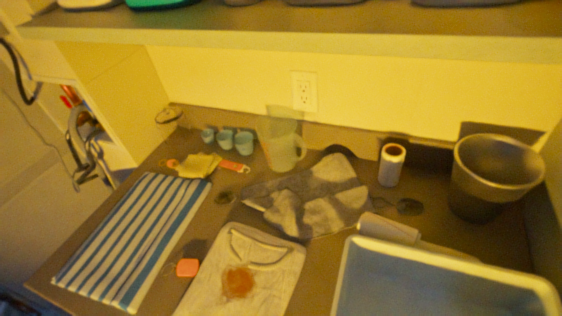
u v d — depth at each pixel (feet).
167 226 2.215
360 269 1.820
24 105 2.963
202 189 2.481
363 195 2.219
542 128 1.834
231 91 2.689
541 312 1.340
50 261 2.223
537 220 1.784
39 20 1.825
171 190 2.560
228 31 1.216
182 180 2.642
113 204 2.563
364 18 1.103
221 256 2.002
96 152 3.073
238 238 2.068
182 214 2.293
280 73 2.335
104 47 2.372
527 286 1.392
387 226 1.862
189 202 2.373
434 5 1.078
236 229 2.116
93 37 1.578
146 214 2.401
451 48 0.929
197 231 2.231
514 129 1.907
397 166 2.114
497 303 1.559
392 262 1.654
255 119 2.734
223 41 1.259
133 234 2.273
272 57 2.262
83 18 1.705
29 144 3.066
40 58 2.241
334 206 2.167
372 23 1.058
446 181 2.240
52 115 2.866
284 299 1.742
